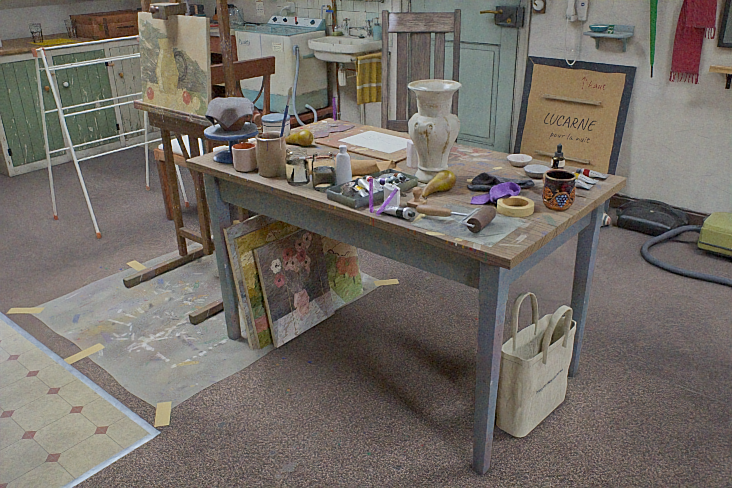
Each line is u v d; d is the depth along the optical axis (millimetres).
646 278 3045
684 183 3548
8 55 4354
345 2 4637
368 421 2177
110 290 3031
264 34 4607
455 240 1674
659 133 3546
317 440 2098
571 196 1824
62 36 4936
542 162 2239
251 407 2253
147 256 3359
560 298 2892
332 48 4357
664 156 3569
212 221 2426
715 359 2454
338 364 2473
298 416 2206
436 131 1965
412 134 2011
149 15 2673
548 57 3811
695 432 2096
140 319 2792
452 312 2801
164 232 3634
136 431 2149
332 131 2632
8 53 4331
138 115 5201
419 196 1883
